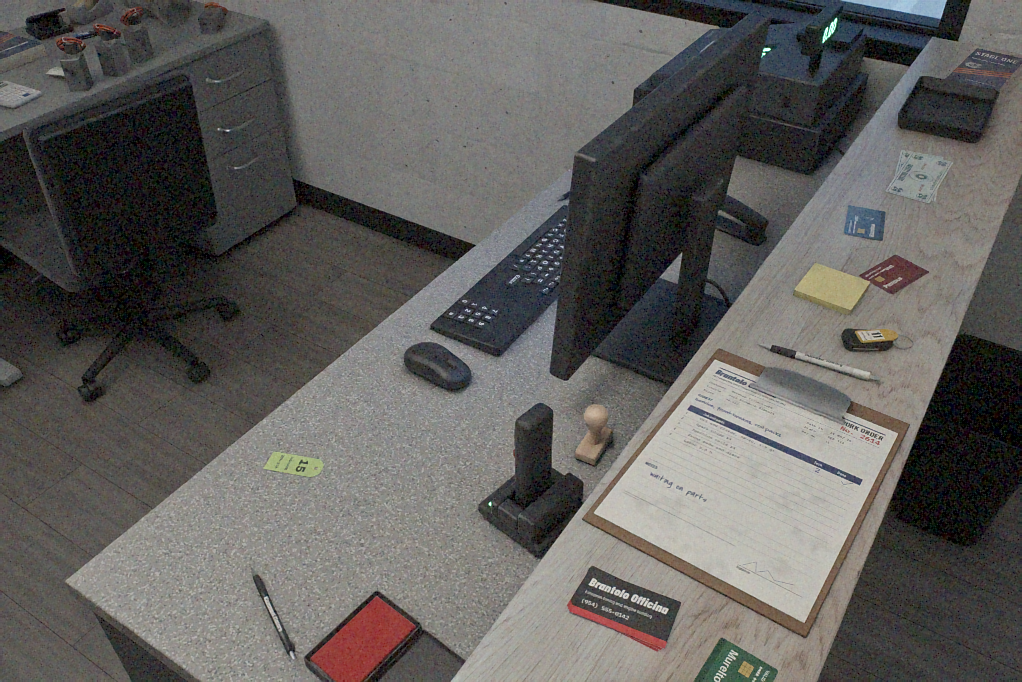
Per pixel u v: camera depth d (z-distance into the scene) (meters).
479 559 1.039
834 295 1.126
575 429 1.205
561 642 0.756
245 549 1.050
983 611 2.010
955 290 1.149
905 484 2.149
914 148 1.456
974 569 2.098
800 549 0.826
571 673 0.733
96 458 2.378
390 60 2.755
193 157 2.278
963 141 1.475
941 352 1.053
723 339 1.072
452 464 1.155
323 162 3.210
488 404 1.243
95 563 1.035
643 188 1.044
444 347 1.293
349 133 3.047
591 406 1.132
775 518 0.854
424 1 2.556
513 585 1.011
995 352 2.163
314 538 1.063
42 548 2.148
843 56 1.751
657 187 1.067
